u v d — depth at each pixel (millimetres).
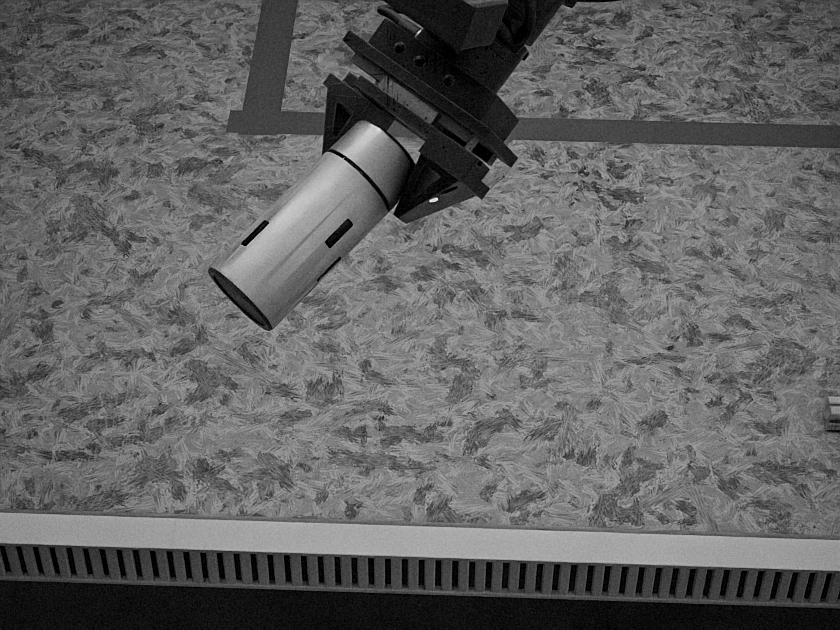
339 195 895
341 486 1230
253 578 1212
